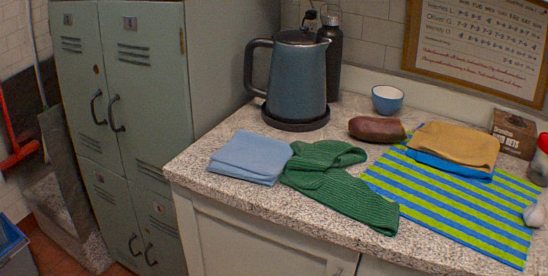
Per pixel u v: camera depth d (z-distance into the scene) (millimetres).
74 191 1361
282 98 940
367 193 732
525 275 520
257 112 1049
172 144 979
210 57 921
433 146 833
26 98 1598
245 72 983
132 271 1637
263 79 1194
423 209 700
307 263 776
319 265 761
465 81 966
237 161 813
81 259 1581
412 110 1071
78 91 1112
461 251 600
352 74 1139
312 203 733
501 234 617
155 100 937
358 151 860
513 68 867
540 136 726
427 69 1013
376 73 1098
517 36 821
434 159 820
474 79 948
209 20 875
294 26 1182
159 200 1134
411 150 864
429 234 646
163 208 1140
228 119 1015
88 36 968
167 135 973
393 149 886
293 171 805
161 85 902
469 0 856
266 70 1196
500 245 593
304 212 711
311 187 754
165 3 784
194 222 892
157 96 926
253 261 863
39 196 1749
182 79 859
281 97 940
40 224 1741
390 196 739
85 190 1416
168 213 1142
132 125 1033
